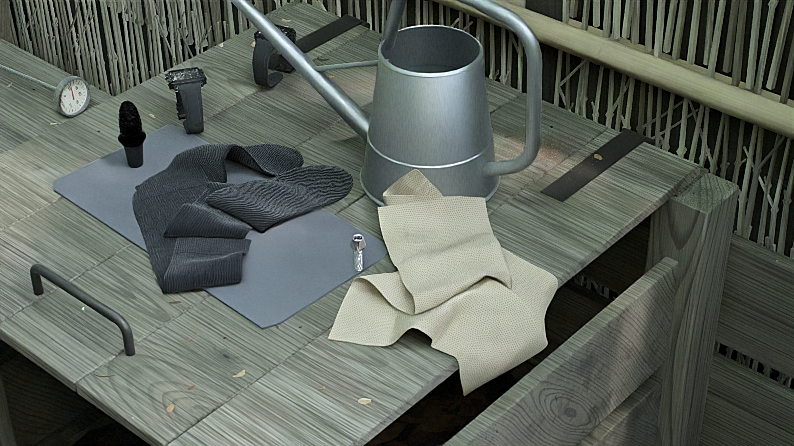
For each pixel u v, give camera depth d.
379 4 2.022
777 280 1.601
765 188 1.700
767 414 1.705
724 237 1.597
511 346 1.346
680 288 1.610
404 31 1.494
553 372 1.449
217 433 1.239
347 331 1.345
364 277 1.386
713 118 1.713
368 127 1.526
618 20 1.736
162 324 1.361
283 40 1.565
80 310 1.379
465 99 1.440
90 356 1.324
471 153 1.471
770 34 1.600
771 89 1.628
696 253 1.569
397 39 1.495
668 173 1.559
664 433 1.739
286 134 1.635
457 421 1.896
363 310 1.370
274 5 2.184
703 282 1.601
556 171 1.565
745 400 1.719
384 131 1.468
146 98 1.704
